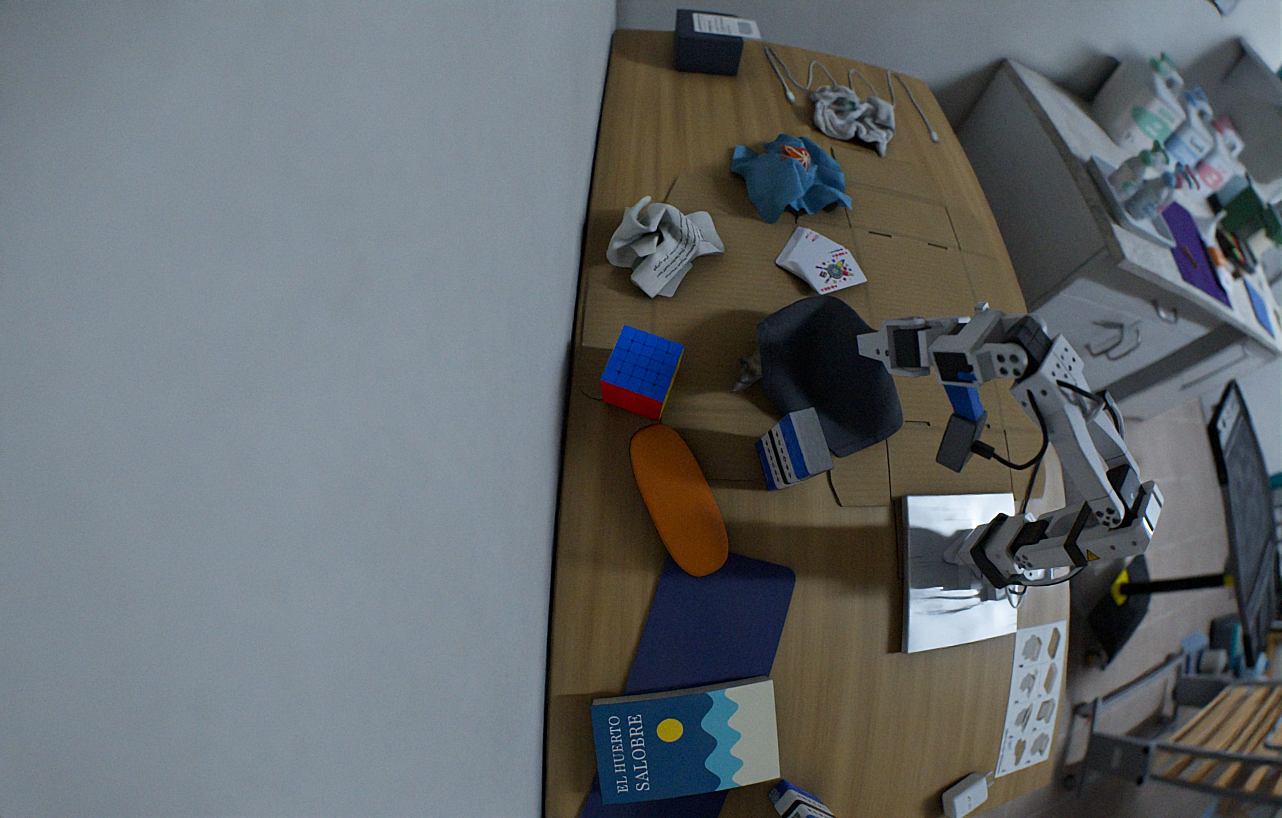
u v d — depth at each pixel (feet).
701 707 1.215
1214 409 1.979
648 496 1.394
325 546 0.302
